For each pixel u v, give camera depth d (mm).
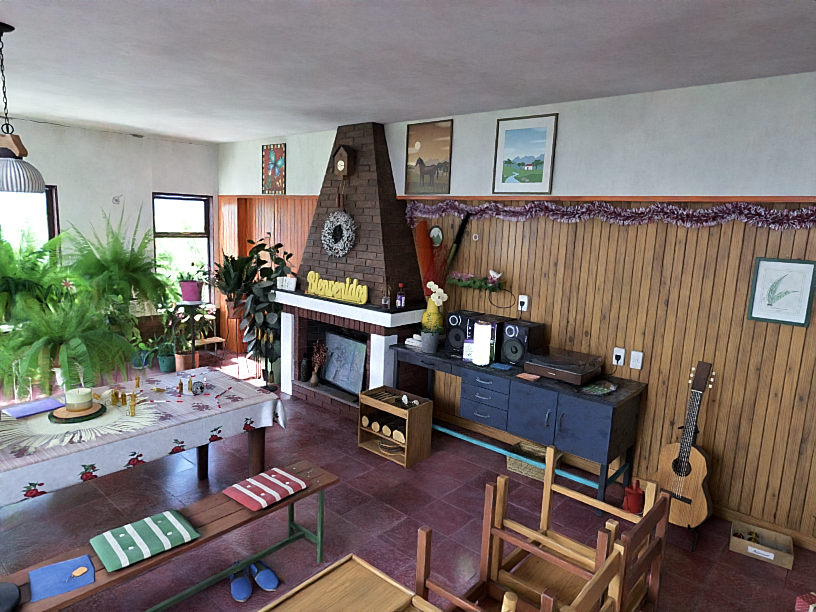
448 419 4853
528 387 3635
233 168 6635
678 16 2163
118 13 2385
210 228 6971
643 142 3418
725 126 3112
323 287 4952
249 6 2237
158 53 2969
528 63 2870
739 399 3304
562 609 1330
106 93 4077
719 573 2881
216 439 2853
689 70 2886
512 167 4045
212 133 5933
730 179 3120
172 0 2210
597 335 3863
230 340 7059
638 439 3739
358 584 1572
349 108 4251
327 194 5128
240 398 3082
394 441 3981
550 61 2820
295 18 2351
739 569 2923
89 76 3566
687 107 3233
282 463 3936
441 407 4912
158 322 6562
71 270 5223
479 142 4230
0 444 2378
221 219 6913
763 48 2501
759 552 3014
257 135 5941
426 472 3886
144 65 3231
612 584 1635
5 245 4419
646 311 3620
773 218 3052
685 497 3165
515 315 4299
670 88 3267
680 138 3274
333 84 3498
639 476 3760
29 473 2214
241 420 2955
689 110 3227
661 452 3295
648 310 3610
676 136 3288
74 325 4049
